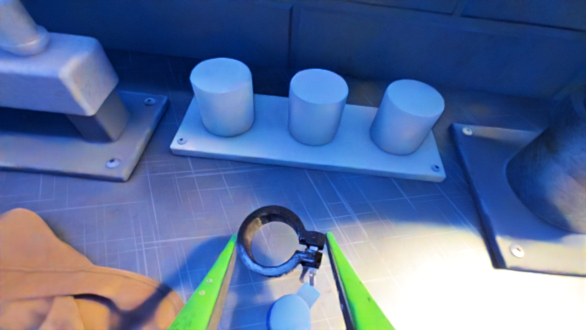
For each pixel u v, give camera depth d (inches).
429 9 12.97
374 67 15.65
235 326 7.66
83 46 8.57
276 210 7.16
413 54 14.85
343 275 5.70
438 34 13.89
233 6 13.46
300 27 14.15
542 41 13.82
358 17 13.48
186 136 11.01
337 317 8.02
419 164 11.21
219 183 10.39
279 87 14.13
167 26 14.51
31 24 7.77
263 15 13.71
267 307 8.02
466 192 11.16
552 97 16.51
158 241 8.88
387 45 14.54
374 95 14.44
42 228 8.22
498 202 10.52
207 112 10.20
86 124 9.84
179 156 10.97
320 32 14.22
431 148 11.82
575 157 8.36
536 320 8.46
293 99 9.90
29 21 7.71
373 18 13.50
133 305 7.36
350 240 9.48
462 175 11.68
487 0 12.50
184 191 10.05
